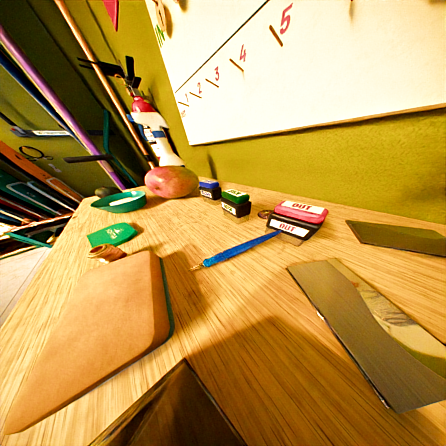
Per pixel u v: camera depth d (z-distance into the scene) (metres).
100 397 0.068
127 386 0.070
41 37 0.931
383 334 0.077
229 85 0.241
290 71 0.172
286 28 0.152
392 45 0.116
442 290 0.099
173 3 0.221
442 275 0.109
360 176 0.197
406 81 0.122
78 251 0.179
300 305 0.098
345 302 0.093
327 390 0.064
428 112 0.129
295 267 0.123
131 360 0.063
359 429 0.055
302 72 0.165
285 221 0.133
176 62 0.293
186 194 0.328
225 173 0.451
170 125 0.515
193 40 0.236
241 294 0.109
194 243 0.174
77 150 1.364
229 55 0.211
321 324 0.087
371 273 0.116
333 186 0.233
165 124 0.299
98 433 0.059
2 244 1.413
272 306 0.099
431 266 0.117
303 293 0.104
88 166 1.490
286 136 0.236
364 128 0.165
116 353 0.064
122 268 0.112
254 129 0.260
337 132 0.185
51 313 0.108
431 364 0.066
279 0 0.144
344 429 0.055
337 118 0.169
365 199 0.211
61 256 0.173
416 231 0.153
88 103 1.228
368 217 0.194
